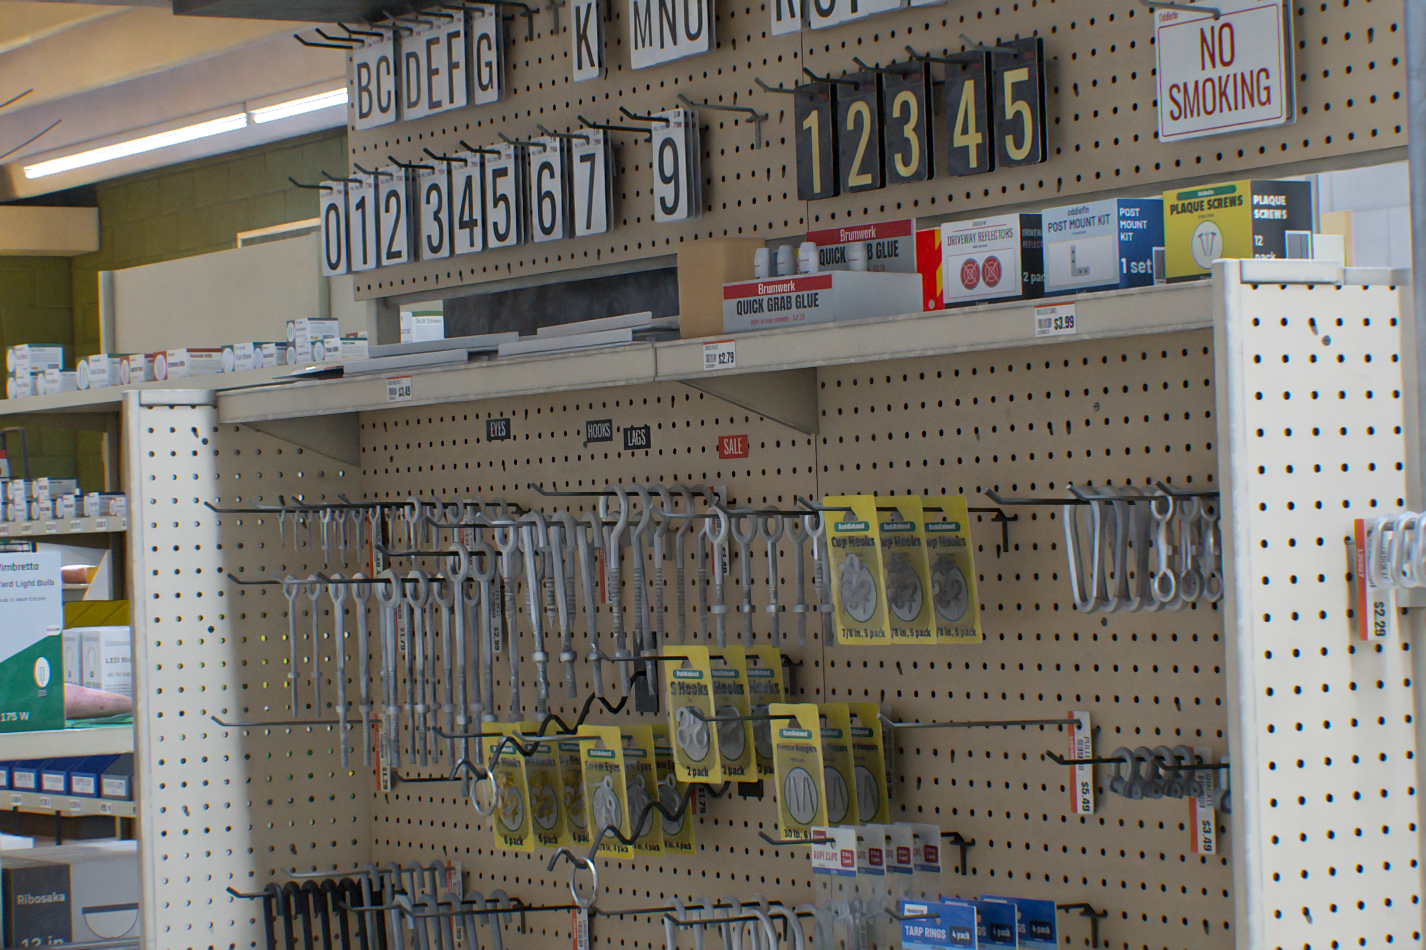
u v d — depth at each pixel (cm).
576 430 392.3
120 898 536.2
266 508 408.0
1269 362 268.6
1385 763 273.2
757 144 363.2
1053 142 326.5
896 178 339.3
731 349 337.3
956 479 338.9
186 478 420.3
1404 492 275.0
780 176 360.7
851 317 328.5
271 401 411.6
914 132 337.0
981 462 335.8
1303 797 269.7
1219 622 310.0
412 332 795.7
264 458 425.4
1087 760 304.4
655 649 375.6
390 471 425.4
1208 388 310.5
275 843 424.6
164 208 2033.1
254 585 424.2
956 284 317.0
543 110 396.5
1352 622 272.0
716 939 372.5
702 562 367.5
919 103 336.3
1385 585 269.4
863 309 329.4
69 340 2132.0
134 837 996.0
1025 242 310.6
